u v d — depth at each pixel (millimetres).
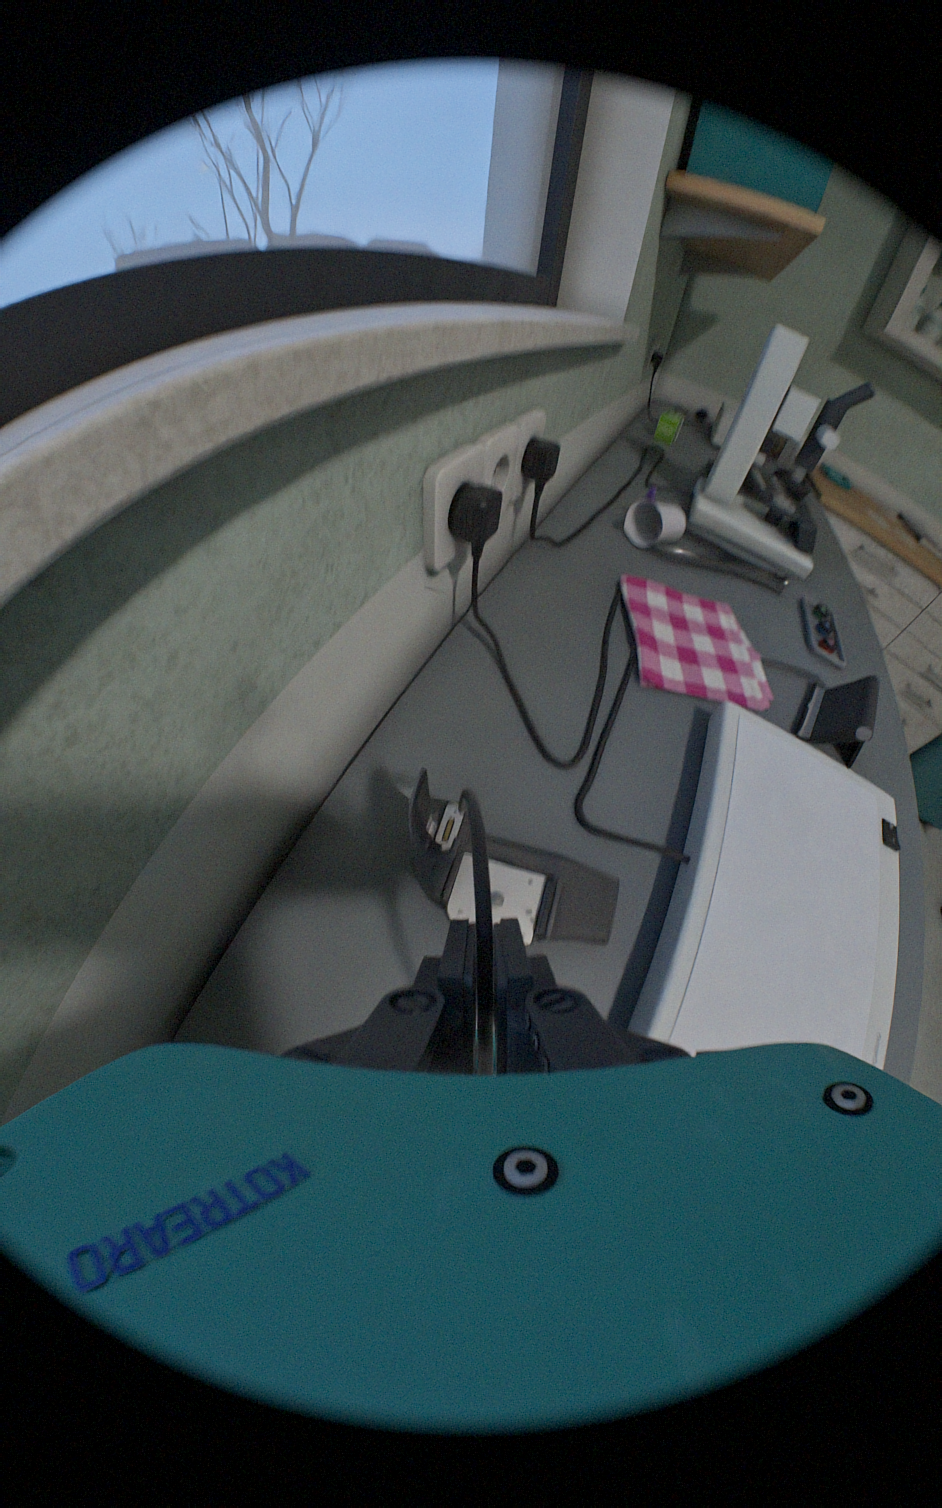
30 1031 93
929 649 854
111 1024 143
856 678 398
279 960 219
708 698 350
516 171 197
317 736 253
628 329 362
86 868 116
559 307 418
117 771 120
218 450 83
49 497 50
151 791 139
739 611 429
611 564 445
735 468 467
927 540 782
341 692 258
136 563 96
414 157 130
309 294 158
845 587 523
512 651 357
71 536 59
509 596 396
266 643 172
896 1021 197
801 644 414
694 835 260
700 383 992
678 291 673
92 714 102
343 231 151
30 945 93
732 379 924
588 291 381
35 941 96
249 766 199
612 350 427
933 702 948
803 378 788
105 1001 137
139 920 151
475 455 241
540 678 344
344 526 182
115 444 57
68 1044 114
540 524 479
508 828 275
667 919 238
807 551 477
